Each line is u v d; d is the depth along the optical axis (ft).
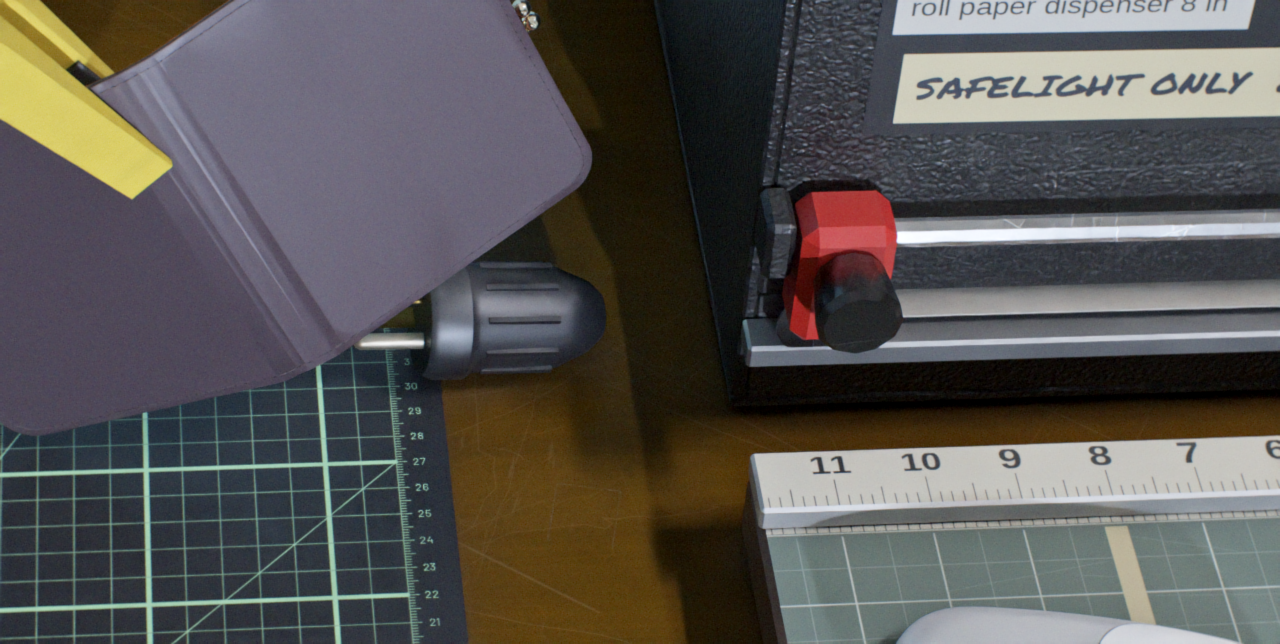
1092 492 3.089
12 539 3.107
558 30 3.695
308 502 3.167
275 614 3.068
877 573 3.035
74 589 3.071
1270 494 3.108
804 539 3.057
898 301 3.011
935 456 3.106
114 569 3.091
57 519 3.129
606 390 3.311
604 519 3.190
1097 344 3.214
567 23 3.705
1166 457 3.128
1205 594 3.046
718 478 3.239
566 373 3.324
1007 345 3.201
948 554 3.057
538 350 3.252
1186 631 2.942
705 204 3.392
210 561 3.107
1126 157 3.111
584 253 3.447
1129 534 3.091
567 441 3.259
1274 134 3.113
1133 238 3.121
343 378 3.285
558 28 3.698
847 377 3.267
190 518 3.142
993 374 3.288
